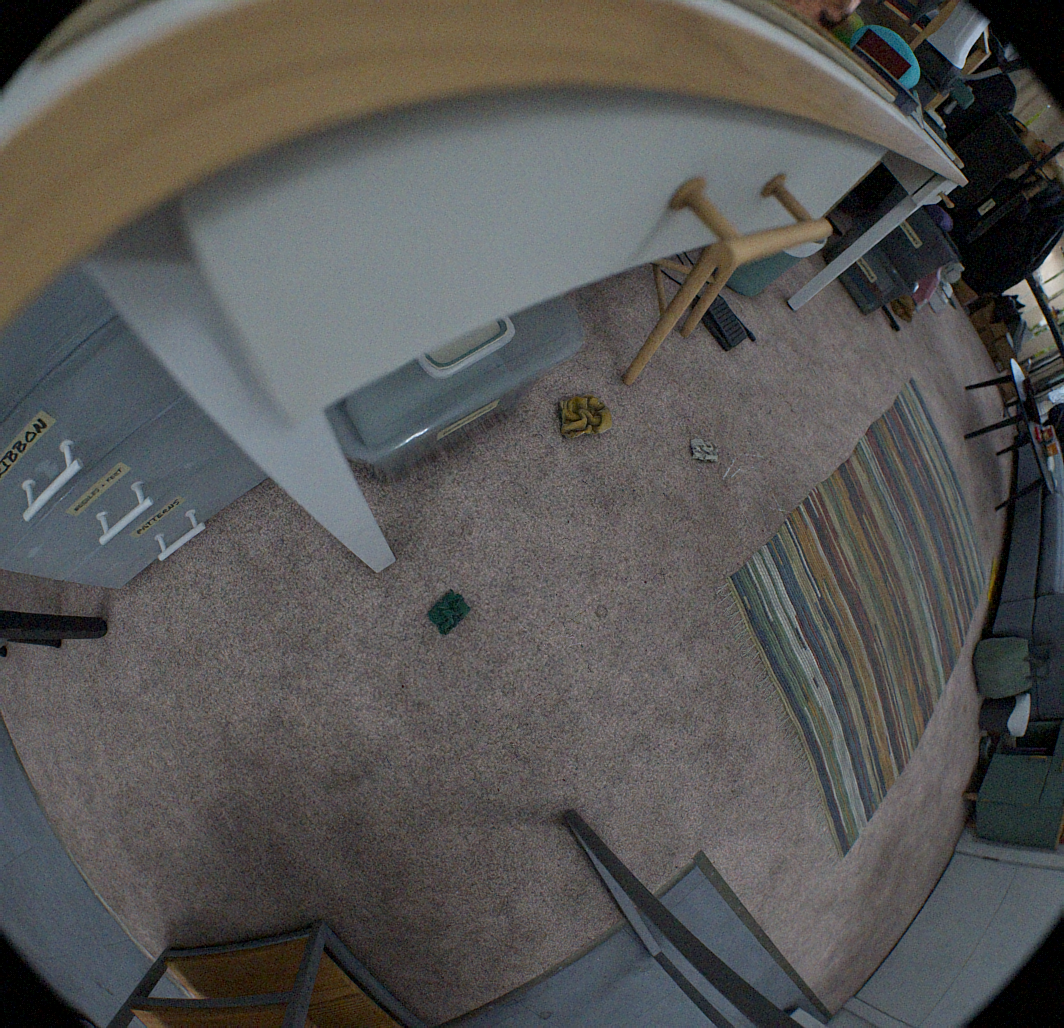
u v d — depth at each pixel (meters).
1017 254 0.700
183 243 0.066
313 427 0.183
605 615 0.793
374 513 0.736
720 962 0.249
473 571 0.755
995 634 1.073
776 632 0.873
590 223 0.128
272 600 0.662
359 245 0.082
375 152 0.061
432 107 0.058
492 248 0.114
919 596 1.053
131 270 0.060
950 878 0.827
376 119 0.054
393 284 0.103
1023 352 1.905
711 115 0.093
